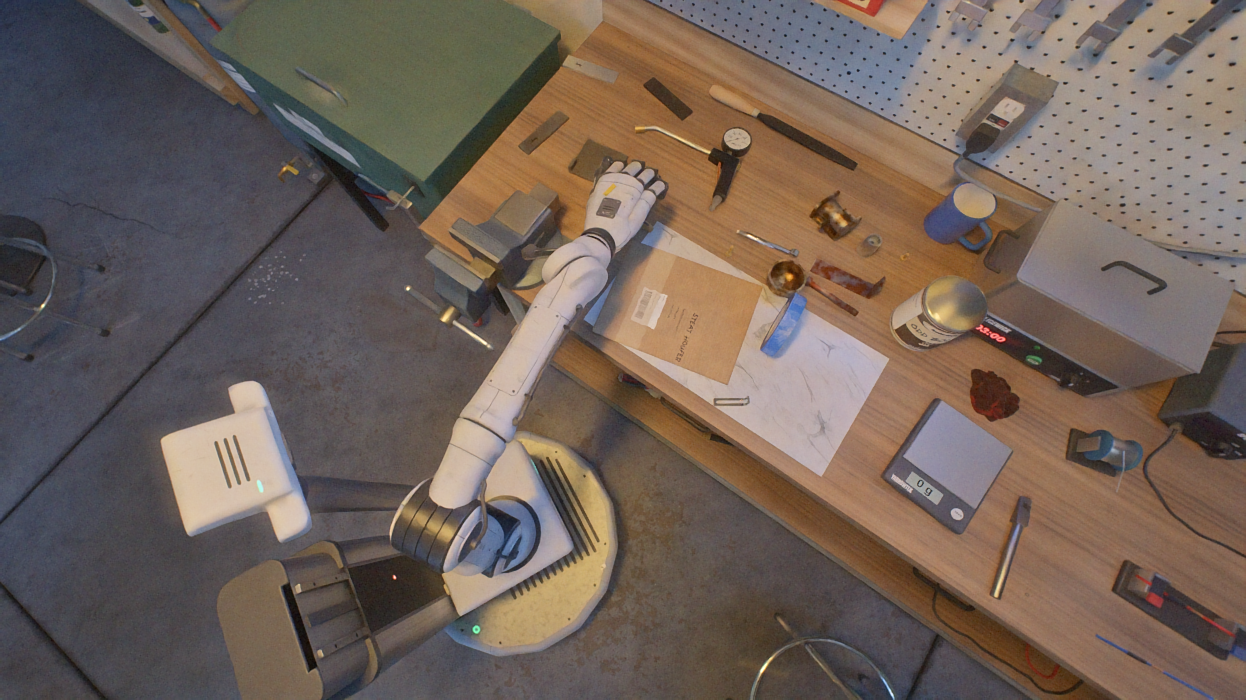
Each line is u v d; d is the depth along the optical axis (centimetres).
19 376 201.7
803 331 98.5
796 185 108.1
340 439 189.3
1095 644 81.8
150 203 222.8
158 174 227.1
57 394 198.9
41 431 194.8
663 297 101.2
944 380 94.9
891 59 89.7
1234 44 63.4
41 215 223.3
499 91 120.1
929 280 100.7
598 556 149.8
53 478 189.4
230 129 232.8
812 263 102.8
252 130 232.1
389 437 188.8
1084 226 81.9
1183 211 81.7
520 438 160.7
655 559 173.2
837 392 94.8
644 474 181.4
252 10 130.7
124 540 181.9
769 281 98.5
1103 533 86.4
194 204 221.8
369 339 200.4
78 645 172.5
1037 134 85.3
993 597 84.0
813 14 91.5
